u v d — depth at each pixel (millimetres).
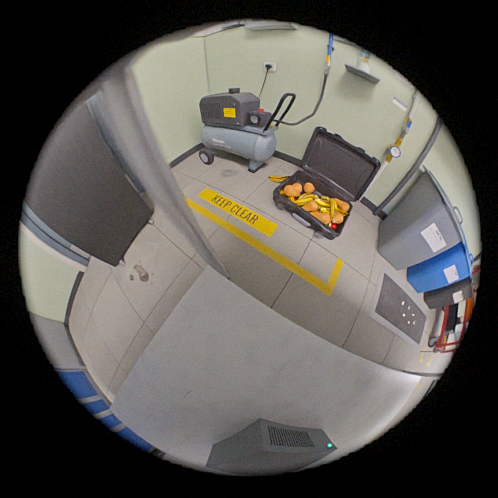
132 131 63
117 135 54
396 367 331
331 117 510
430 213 248
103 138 343
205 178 928
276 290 623
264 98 608
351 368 277
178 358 309
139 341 486
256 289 626
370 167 550
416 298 529
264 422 193
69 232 261
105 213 451
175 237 732
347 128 507
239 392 269
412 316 471
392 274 630
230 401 251
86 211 334
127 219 609
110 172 377
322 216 661
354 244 718
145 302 580
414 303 508
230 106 518
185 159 1066
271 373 299
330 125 563
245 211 797
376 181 643
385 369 233
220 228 752
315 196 803
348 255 689
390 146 362
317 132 622
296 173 833
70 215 246
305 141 776
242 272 657
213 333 352
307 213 684
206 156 907
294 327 359
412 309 494
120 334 482
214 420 202
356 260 677
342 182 735
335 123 530
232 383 284
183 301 387
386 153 443
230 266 669
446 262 221
